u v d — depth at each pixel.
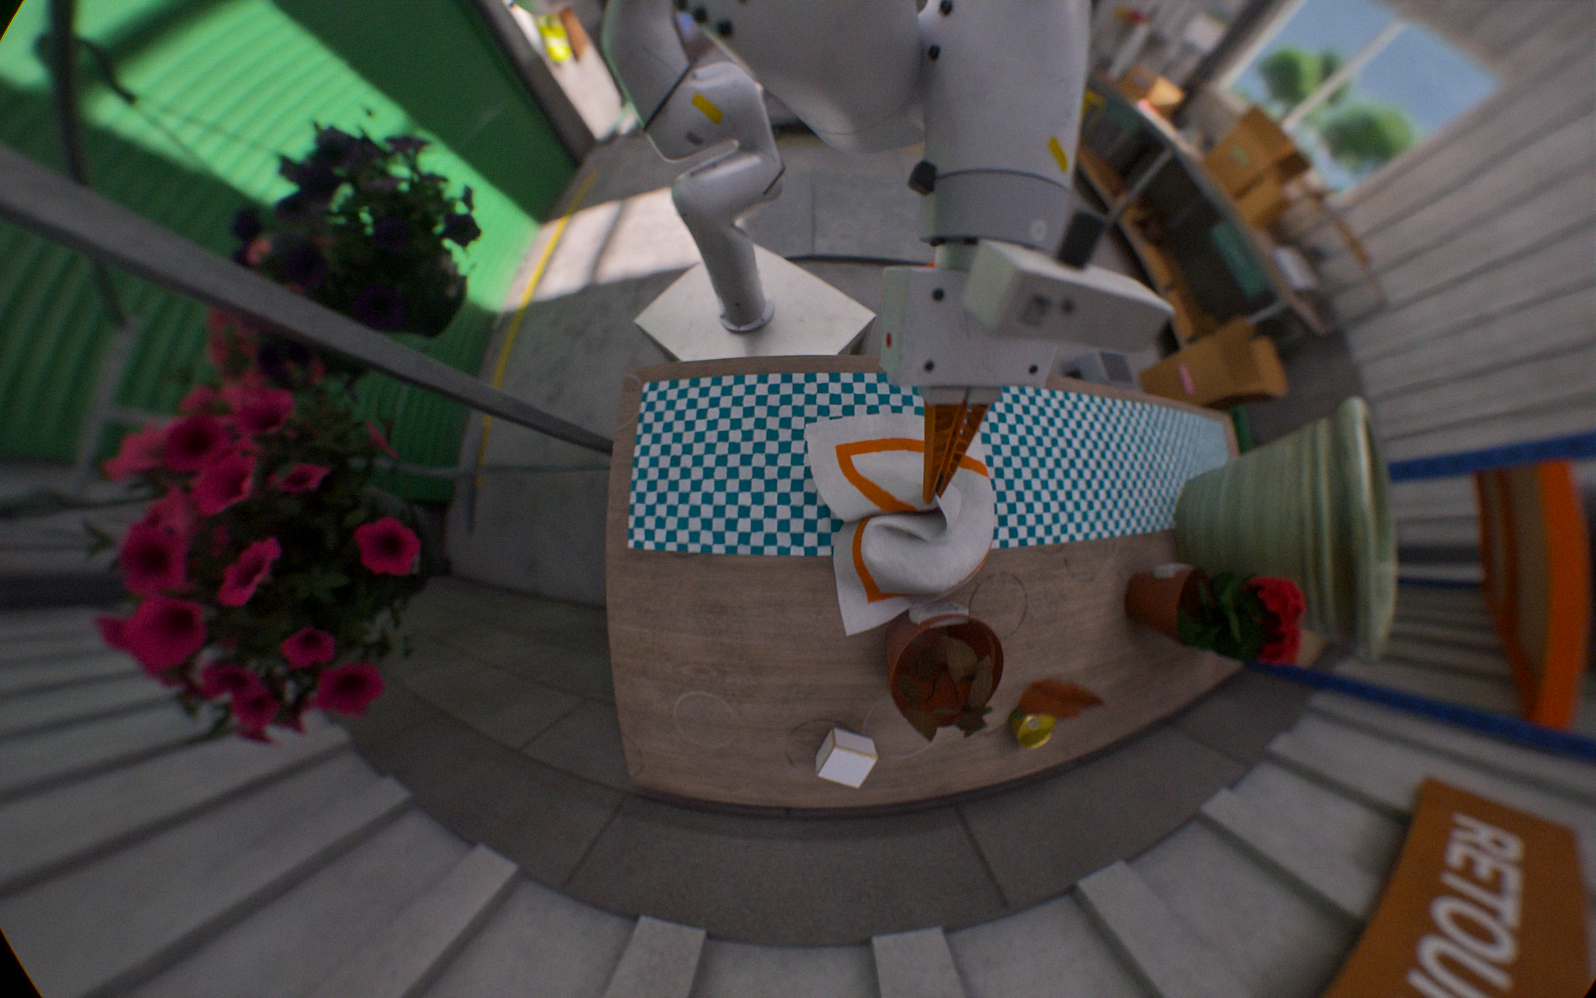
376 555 0.156
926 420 0.189
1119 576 0.321
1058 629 0.313
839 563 0.309
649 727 0.297
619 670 0.309
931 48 0.051
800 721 0.302
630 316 1.320
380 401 0.715
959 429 0.184
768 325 0.560
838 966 0.098
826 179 1.426
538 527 1.163
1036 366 0.140
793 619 0.321
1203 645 0.181
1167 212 1.172
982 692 0.192
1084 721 0.289
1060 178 0.066
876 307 1.310
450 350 1.078
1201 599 0.205
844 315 0.563
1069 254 0.059
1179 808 0.134
